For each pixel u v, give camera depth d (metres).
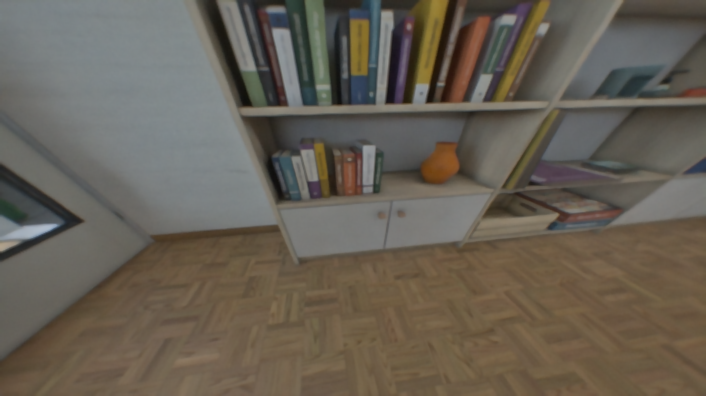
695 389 0.466
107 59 0.539
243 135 0.447
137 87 0.589
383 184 0.749
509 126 0.605
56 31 0.492
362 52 0.389
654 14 0.598
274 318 0.645
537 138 0.554
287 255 0.920
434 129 0.786
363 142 0.602
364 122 0.730
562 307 0.659
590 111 0.823
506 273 0.796
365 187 0.643
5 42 0.494
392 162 0.868
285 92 0.436
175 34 0.523
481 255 0.893
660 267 0.807
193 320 0.644
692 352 0.534
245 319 0.644
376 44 0.387
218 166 0.796
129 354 0.558
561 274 0.785
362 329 0.607
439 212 0.732
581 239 0.982
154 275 0.824
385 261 0.871
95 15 0.483
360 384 0.487
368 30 0.369
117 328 0.626
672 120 0.756
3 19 0.468
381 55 0.399
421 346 0.561
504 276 0.782
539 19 0.393
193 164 0.777
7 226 1.131
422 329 0.604
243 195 0.911
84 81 0.564
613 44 0.659
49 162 0.682
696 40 0.685
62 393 0.483
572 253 0.893
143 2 0.478
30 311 0.605
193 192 0.865
